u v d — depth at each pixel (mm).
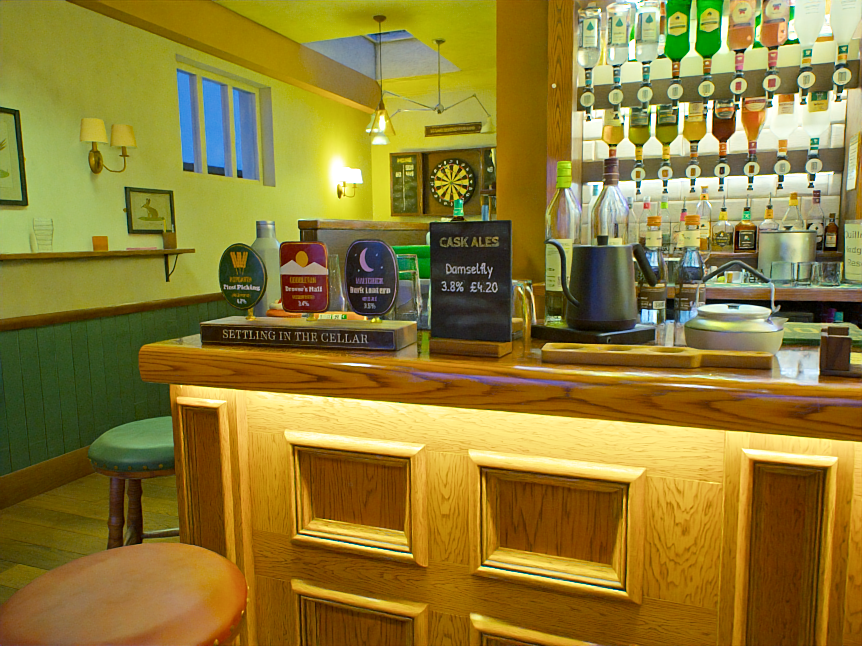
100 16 3534
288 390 1146
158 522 2925
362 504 1251
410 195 6323
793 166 2958
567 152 3015
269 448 1299
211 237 4399
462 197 6193
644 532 1055
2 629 823
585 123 3279
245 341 1245
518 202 3507
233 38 4328
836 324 1327
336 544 1246
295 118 5273
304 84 5181
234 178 4769
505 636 1143
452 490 1167
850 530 949
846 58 2631
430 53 6033
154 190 3897
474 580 1174
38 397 3269
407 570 1221
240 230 4678
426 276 2027
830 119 2908
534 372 987
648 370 962
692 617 1044
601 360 1007
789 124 2834
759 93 2826
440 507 1180
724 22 3008
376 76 6249
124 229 3726
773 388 871
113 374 3688
